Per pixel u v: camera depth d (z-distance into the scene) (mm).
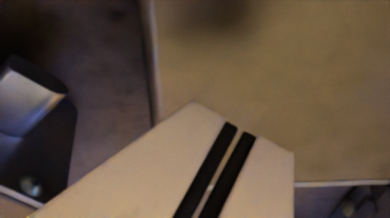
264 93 115
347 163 128
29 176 136
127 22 142
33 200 135
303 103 117
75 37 145
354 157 127
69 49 147
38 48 147
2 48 146
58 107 154
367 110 118
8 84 131
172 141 91
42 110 136
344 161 127
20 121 138
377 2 103
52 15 141
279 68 111
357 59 110
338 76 113
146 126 163
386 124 121
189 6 103
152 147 89
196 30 106
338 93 115
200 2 102
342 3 103
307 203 185
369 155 126
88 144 167
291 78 113
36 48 147
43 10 140
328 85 114
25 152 141
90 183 81
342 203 184
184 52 109
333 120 120
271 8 103
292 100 116
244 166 92
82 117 161
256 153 94
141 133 165
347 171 129
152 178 85
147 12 104
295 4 103
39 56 148
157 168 86
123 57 149
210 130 95
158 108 118
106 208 79
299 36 107
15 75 129
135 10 140
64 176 144
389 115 119
